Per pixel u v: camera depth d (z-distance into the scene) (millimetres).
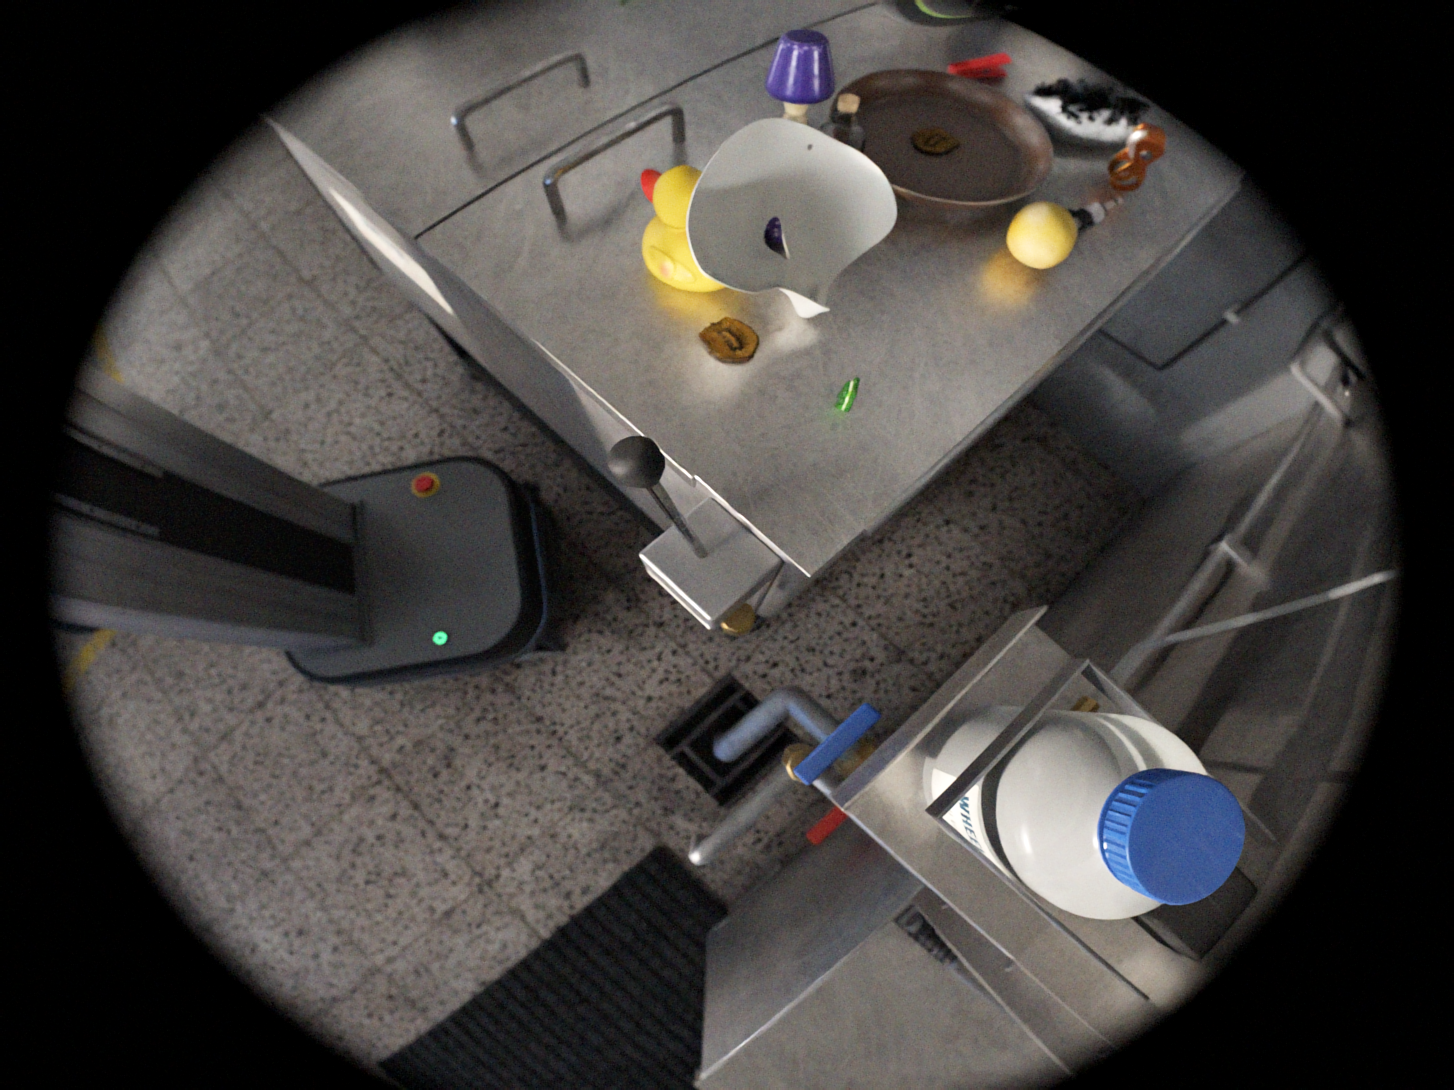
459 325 732
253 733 1088
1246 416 893
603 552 1186
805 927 698
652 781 1078
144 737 1078
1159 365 958
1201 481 939
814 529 407
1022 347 445
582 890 1028
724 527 437
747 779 1121
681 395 432
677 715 1108
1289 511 609
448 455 1237
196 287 1364
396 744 1089
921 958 566
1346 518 493
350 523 923
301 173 1463
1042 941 386
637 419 427
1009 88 529
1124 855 232
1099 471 1239
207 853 1023
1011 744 307
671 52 534
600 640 1142
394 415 1261
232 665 1121
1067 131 491
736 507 411
